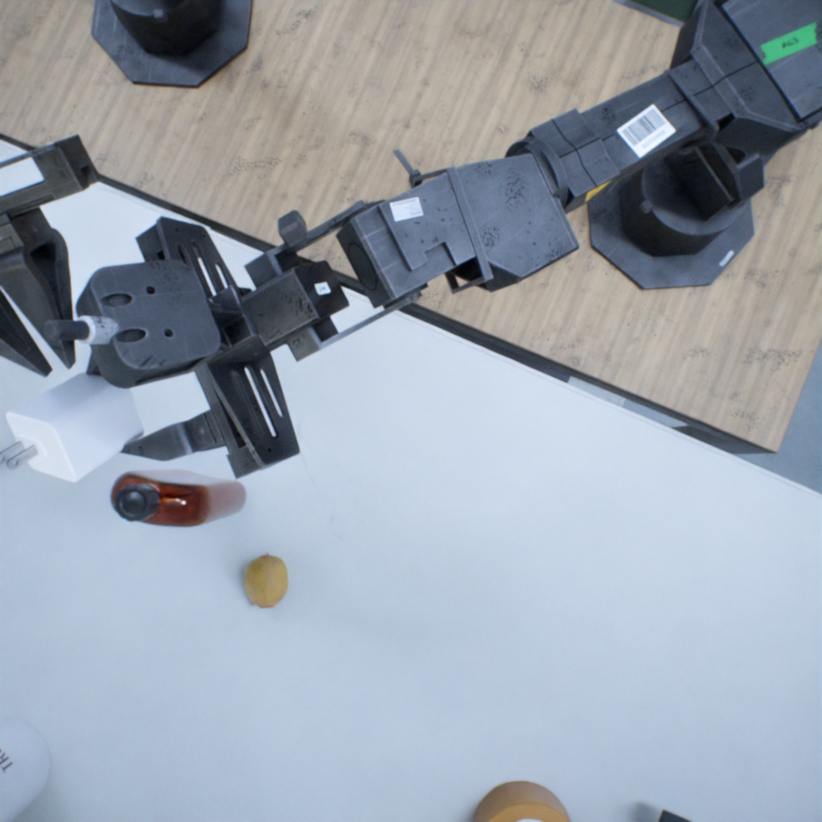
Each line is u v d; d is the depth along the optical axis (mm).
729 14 405
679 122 378
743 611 737
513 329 817
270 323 324
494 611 740
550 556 744
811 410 1631
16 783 667
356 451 755
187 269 289
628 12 847
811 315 815
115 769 731
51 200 327
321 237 343
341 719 733
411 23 849
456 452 754
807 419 1629
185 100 844
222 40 841
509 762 728
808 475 1619
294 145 838
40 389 764
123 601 745
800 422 1629
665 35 844
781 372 810
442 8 850
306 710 734
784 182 828
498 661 736
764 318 815
